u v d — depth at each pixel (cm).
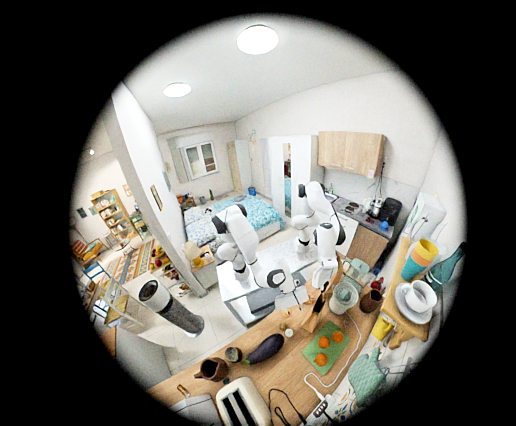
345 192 213.8
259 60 93.2
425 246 28.9
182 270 139.0
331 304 75.6
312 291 92.1
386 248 178.1
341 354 53.5
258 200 309.2
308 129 219.4
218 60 82.5
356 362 35.6
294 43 68.4
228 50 71.4
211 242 203.4
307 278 176.2
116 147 58.5
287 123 251.6
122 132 57.4
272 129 296.3
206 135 387.3
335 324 68.9
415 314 23.1
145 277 202.7
